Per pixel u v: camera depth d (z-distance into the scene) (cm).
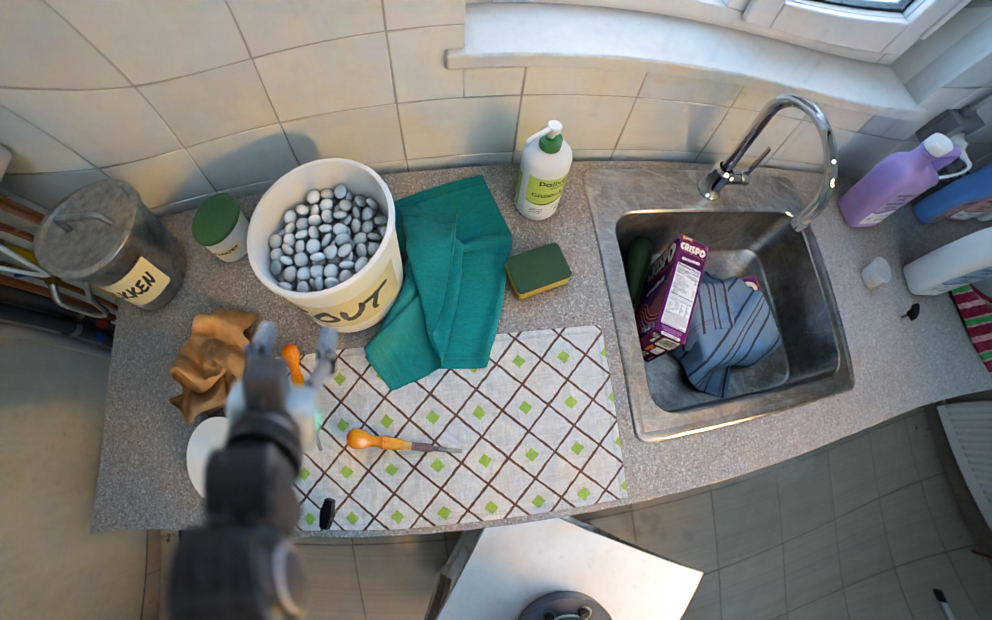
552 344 72.7
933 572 148.4
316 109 63.0
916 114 69.7
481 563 69.4
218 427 61.4
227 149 65.3
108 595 104.0
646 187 84.2
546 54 58.3
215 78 49.9
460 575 68.4
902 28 62.8
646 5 63.2
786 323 94.2
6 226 59.1
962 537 154.8
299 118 64.1
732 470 68.7
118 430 59.7
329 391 67.0
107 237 50.3
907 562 148.9
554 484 65.9
